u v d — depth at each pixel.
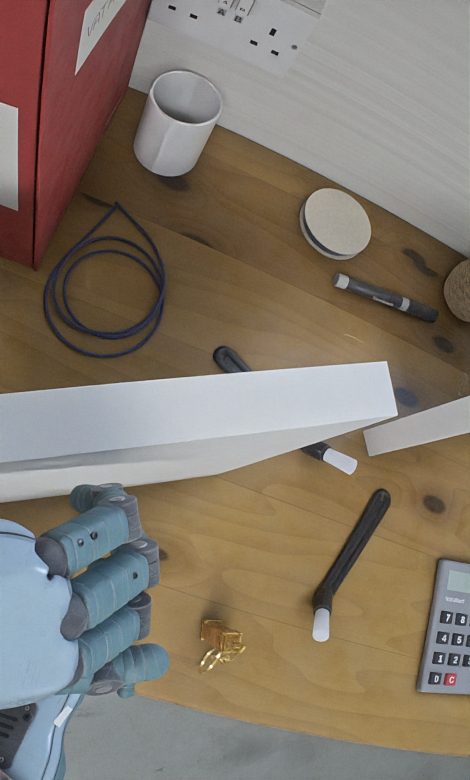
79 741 1.281
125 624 0.179
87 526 0.165
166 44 0.558
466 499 0.643
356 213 0.659
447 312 0.689
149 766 1.311
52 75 0.305
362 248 0.651
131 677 0.186
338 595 0.575
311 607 0.565
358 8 0.444
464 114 0.515
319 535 0.582
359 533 0.590
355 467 0.563
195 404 0.256
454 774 1.529
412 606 0.597
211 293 0.602
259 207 0.640
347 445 0.611
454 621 0.595
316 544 0.579
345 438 0.612
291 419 0.267
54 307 0.553
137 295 0.579
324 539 0.583
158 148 0.568
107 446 0.241
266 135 0.651
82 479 0.373
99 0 0.315
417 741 0.568
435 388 0.660
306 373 0.274
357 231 0.654
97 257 0.575
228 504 0.562
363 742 0.552
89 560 0.163
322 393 0.274
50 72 0.298
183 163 0.592
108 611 0.167
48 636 0.147
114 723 1.313
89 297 0.564
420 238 0.701
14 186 0.417
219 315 0.599
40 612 0.145
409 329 0.665
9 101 0.324
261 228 0.635
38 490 0.415
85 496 0.210
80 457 0.250
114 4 0.358
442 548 0.621
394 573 0.598
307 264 0.642
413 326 0.668
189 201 0.617
